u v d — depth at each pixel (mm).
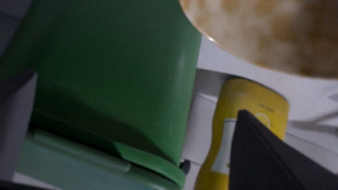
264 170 137
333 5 390
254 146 148
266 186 134
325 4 393
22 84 150
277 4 401
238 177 158
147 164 411
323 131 656
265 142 143
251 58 401
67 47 427
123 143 411
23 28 436
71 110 412
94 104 419
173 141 437
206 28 384
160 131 430
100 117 417
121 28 447
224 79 604
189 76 465
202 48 554
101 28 441
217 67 583
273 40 405
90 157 393
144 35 452
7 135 141
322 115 616
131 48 444
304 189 115
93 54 432
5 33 602
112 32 444
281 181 125
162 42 455
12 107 141
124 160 400
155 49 451
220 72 592
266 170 136
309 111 617
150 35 454
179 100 449
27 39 426
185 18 472
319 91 566
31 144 392
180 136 447
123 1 456
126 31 448
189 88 464
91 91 422
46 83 412
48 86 412
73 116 411
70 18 436
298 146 692
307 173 124
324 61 395
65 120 408
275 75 562
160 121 433
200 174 561
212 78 611
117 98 427
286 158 132
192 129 649
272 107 584
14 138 150
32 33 428
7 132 140
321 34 399
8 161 147
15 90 143
